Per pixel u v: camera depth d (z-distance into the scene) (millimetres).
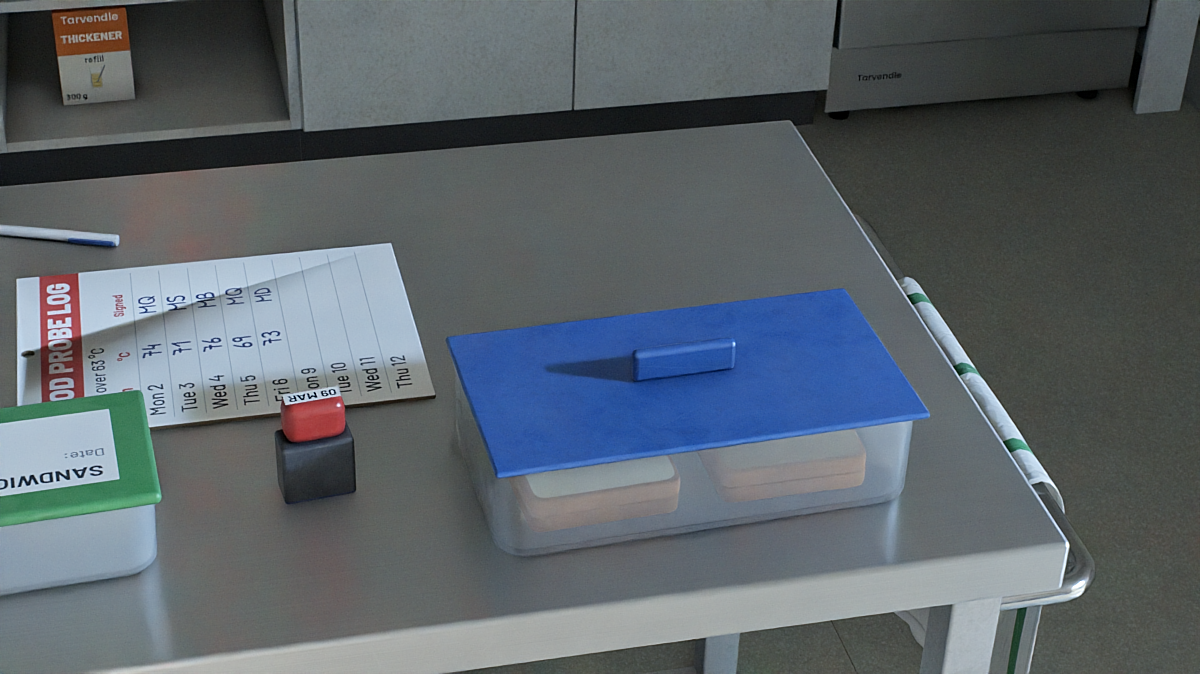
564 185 1698
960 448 1407
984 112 3801
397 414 1422
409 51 3405
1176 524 2792
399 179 1699
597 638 1275
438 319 1524
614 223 1648
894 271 1735
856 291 1573
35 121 3417
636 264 1597
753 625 1299
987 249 3388
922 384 1471
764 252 1617
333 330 1500
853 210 3483
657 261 1601
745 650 2557
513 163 1727
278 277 1558
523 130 3610
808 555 1307
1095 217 3486
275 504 1335
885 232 3424
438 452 1387
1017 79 3749
